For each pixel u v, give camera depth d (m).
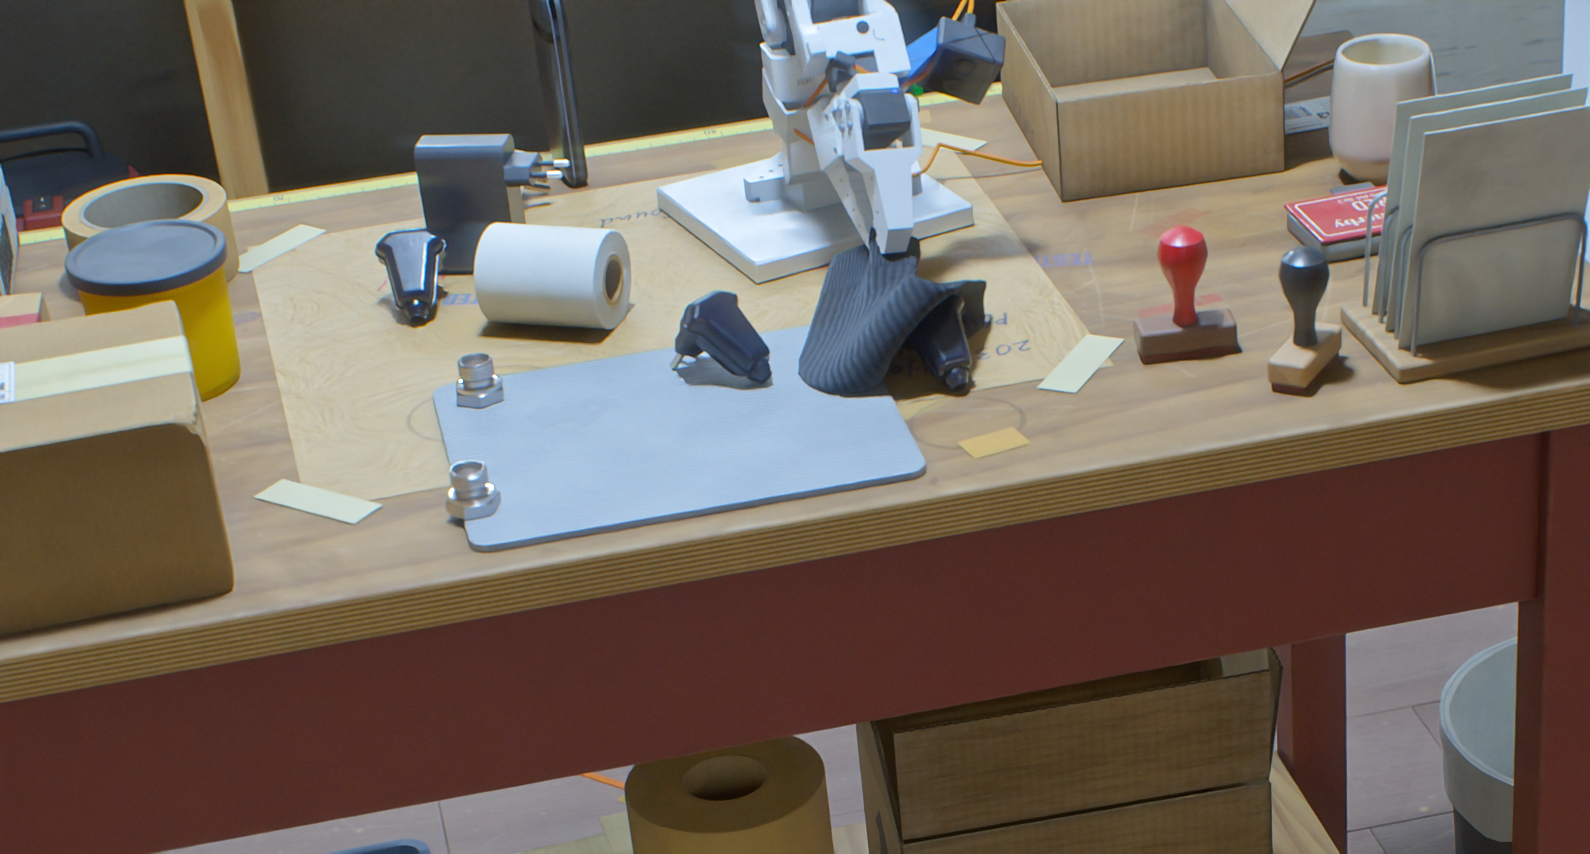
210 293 1.948
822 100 1.958
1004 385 1.917
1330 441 1.849
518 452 1.876
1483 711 2.627
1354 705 3.242
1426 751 3.163
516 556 1.781
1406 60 2.119
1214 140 2.133
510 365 1.985
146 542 1.741
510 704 1.860
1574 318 1.901
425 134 3.978
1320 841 2.524
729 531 1.790
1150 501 1.890
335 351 2.019
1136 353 1.941
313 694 1.827
